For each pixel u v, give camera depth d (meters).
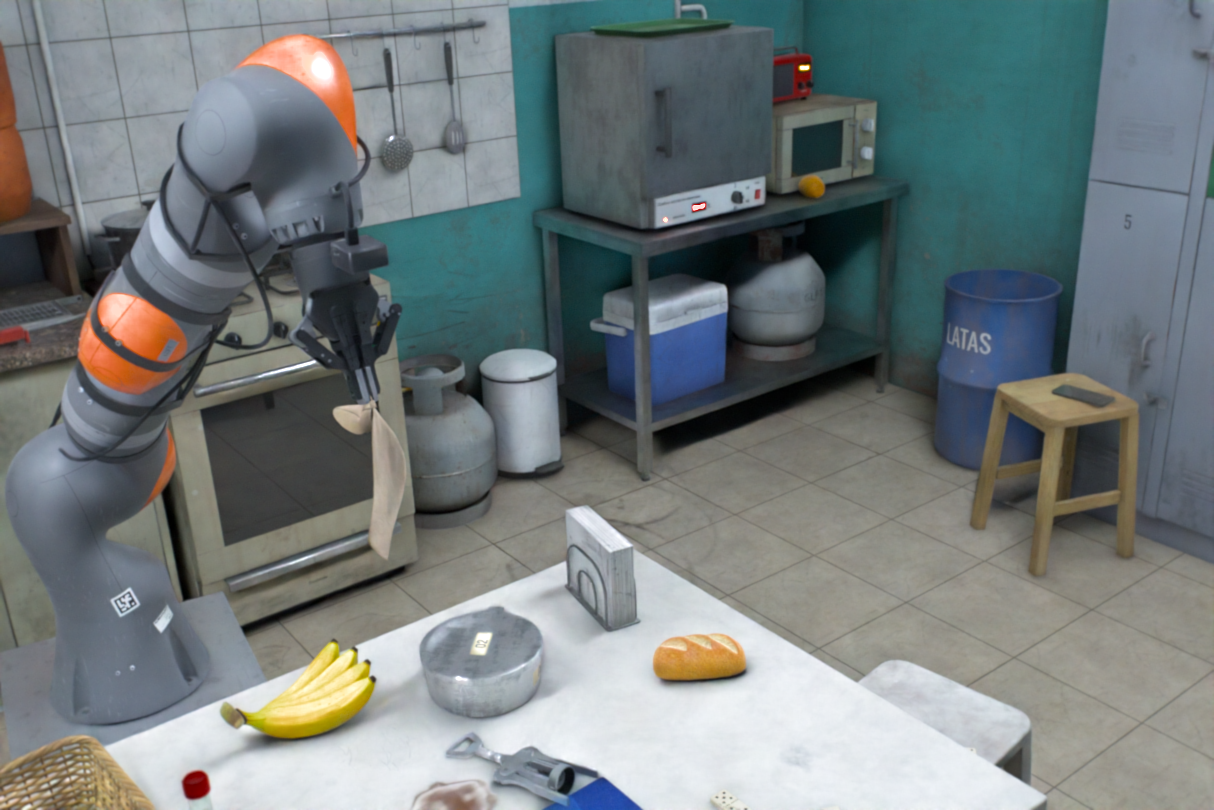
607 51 3.516
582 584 1.764
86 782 1.378
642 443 3.791
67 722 1.806
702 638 1.582
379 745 1.474
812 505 3.651
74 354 2.589
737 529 3.526
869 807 1.342
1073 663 2.847
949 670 2.838
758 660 1.614
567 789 1.381
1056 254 3.843
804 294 4.170
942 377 3.839
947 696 2.013
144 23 3.047
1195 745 2.556
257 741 1.490
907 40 4.093
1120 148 3.130
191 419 2.791
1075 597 3.116
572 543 1.767
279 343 2.879
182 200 1.231
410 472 3.209
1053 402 3.180
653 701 1.538
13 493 1.686
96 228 3.116
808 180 3.959
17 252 3.016
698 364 3.984
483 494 3.633
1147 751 2.543
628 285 4.292
